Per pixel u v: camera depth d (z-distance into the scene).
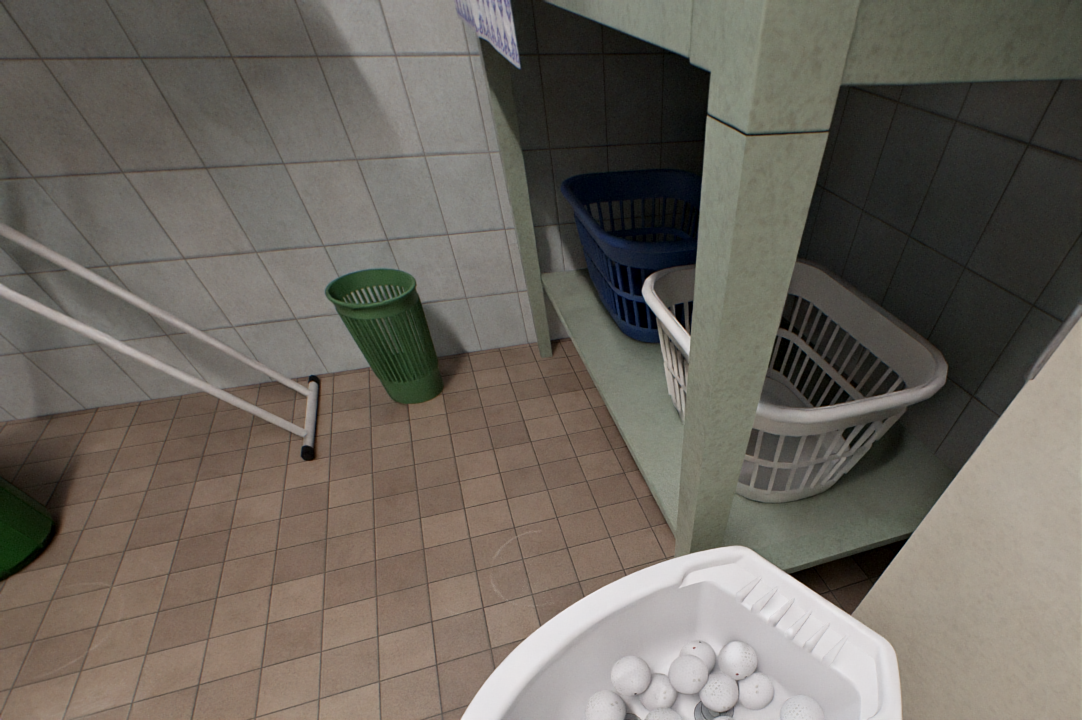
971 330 0.797
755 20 0.217
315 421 1.209
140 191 0.964
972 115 0.706
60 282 1.026
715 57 0.251
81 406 1.212
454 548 0.983
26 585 0.898
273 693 0.787
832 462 0.836
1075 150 0.606
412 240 1.180
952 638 0.464
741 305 0.323
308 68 0.916
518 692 0.384
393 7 0.894
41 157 0.890
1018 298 0.716
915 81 0.266
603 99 1.098
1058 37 0.274
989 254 0.737
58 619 0.857
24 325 1.059
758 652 0.491
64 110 0.858
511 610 0.897
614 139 1.162
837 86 0.243
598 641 0.452
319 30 0.886
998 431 0.364
